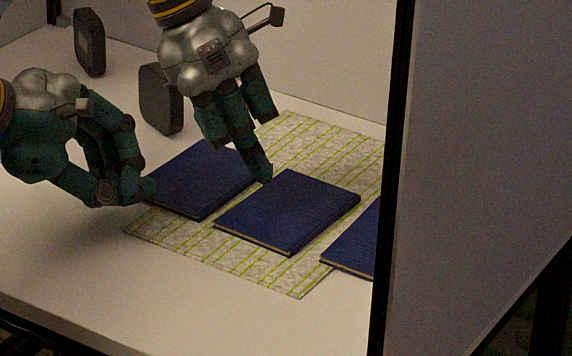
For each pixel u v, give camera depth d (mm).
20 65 2529
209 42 1953
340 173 2249
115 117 2026
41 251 2036
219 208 2146
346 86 2406
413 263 1624
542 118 1875
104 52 2472
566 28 1853
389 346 1635
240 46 1972
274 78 2478
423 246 1636
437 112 1555
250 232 2073
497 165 1775
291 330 1902
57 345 1950
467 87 1610
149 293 1960
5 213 2117
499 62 1676
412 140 1517
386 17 2312
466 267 1786
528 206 1932
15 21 2600
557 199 2040
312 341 1884
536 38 1763
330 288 1988
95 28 2452
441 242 1683
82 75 2506
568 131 1991
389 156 1527
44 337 1960
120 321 1904
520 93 1771
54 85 1976
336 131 2364
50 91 1976
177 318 1915
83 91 1996
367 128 2385
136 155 2041
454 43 1540
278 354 1857
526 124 1826
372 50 2351
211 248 2054
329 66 2408
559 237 2105
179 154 2255
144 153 2284
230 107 2005
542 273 2145
